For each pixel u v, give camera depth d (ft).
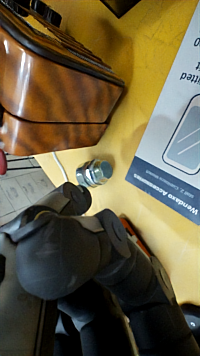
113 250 0.181
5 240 0.196
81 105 0.461
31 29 0.324
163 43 0.487
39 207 0.238
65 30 0.693
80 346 0.285
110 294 0.281
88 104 0.478
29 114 0.376
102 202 0.817
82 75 0.386
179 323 0.214
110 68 0.550
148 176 0.623
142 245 0.707
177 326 0.211
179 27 0.454
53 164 0.993
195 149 0.503
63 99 0.401
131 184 0.686
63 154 0.910
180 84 0.485
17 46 0.290
